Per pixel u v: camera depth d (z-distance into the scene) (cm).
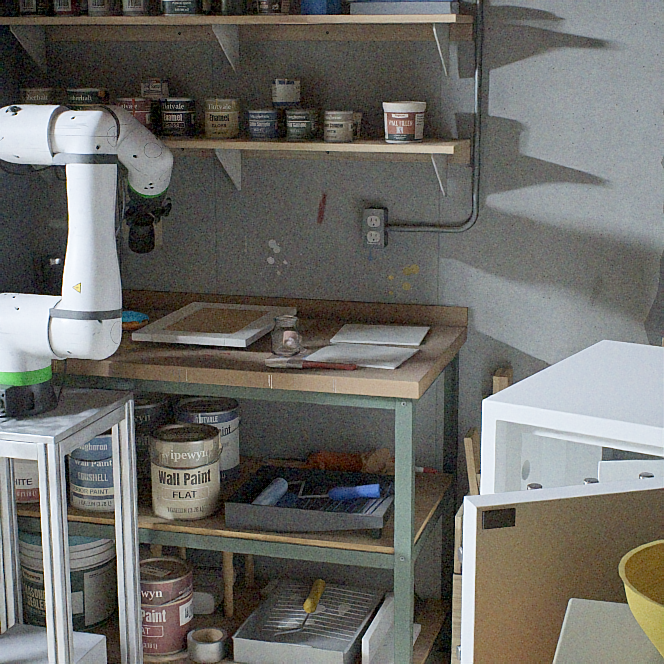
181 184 355.9
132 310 362.6
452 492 348.3
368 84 336.5
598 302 332.4
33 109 276.4
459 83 330.3
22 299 283.4
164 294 362.0
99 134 272.0
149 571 330.1
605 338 333.8
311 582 353.5
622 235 327.3
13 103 357.4
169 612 325.0
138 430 344.6
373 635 320.1
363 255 346.3
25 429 275.0
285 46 340.3
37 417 283.7
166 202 340.6
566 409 217.4
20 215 364.4
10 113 277.0
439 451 352.0
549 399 223.4
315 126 334.5
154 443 316.2
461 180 335.3
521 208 332.6
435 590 360.7
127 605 312.9
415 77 332.9
